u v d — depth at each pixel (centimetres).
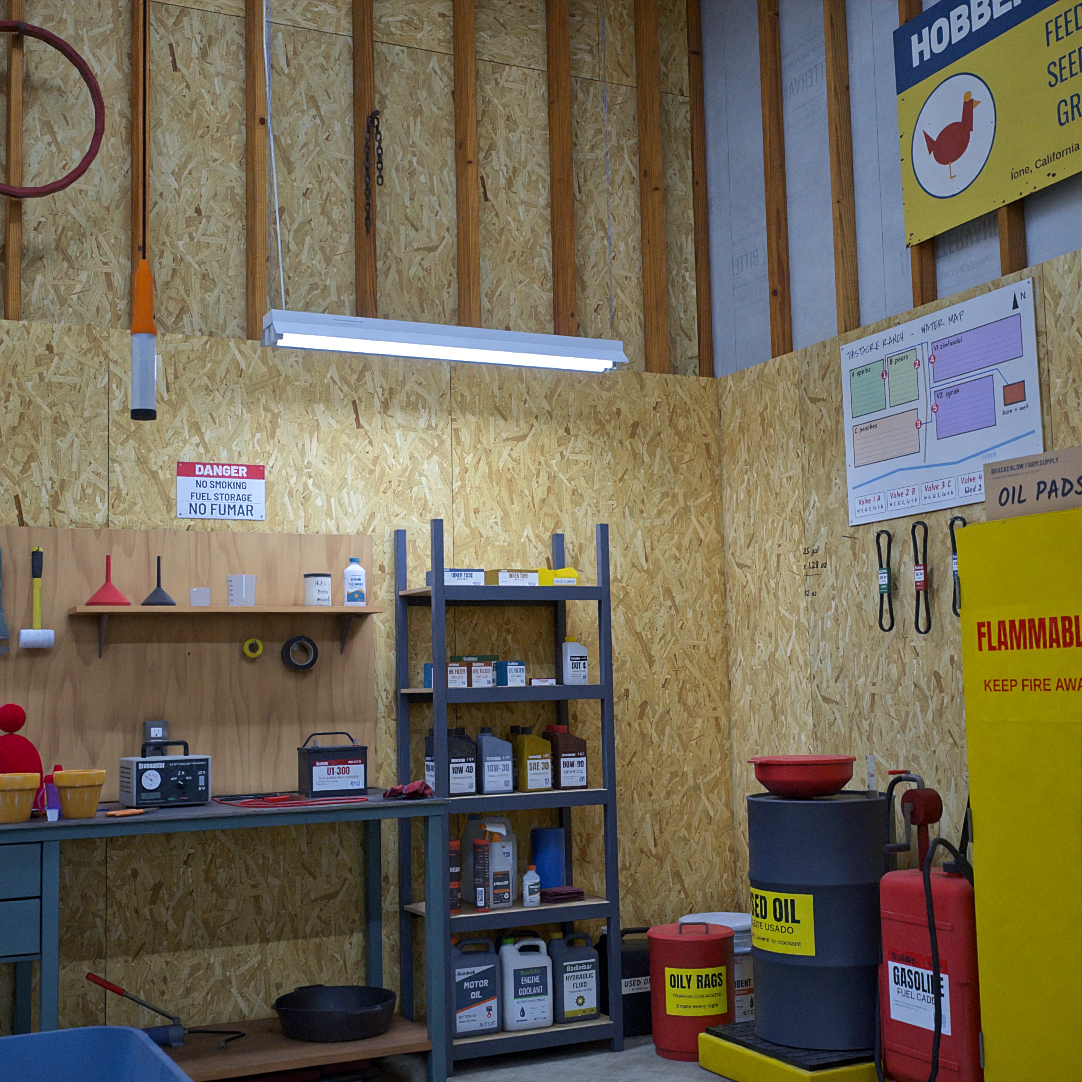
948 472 469.8
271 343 463.5
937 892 407.7
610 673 513.3
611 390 571.1
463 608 534.9
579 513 559.6
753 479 569.5
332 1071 452.7
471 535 539.1
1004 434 448.0
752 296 588.6
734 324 599.8
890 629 489.5
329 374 521.3
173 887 480.3
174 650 485.8
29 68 500.1
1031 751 374.4
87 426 482.8
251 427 507.0
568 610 553.5
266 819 432.4
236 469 502.9
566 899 506.8
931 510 476.6
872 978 446.8
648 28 598.8
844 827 449.3
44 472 475.4
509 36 583.2
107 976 468.7
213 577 493.9
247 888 490.8
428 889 453.8
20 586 466.7
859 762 508.1
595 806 550.3
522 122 581.9
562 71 577.1
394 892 512.9
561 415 560.4
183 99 522.6
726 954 492.1
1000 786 383.9
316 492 514.9
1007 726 382.1
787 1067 434.9
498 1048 481.4
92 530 478.1
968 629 395.8
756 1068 448.4
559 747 510.4
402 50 562.1
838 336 523.8
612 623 561.1
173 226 516.5
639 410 575.7
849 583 515.2
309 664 498.5
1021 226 454.7
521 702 541.3
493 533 543.1
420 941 515.3
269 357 512.2
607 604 515.4
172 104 520.7
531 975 494.4
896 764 490.7
